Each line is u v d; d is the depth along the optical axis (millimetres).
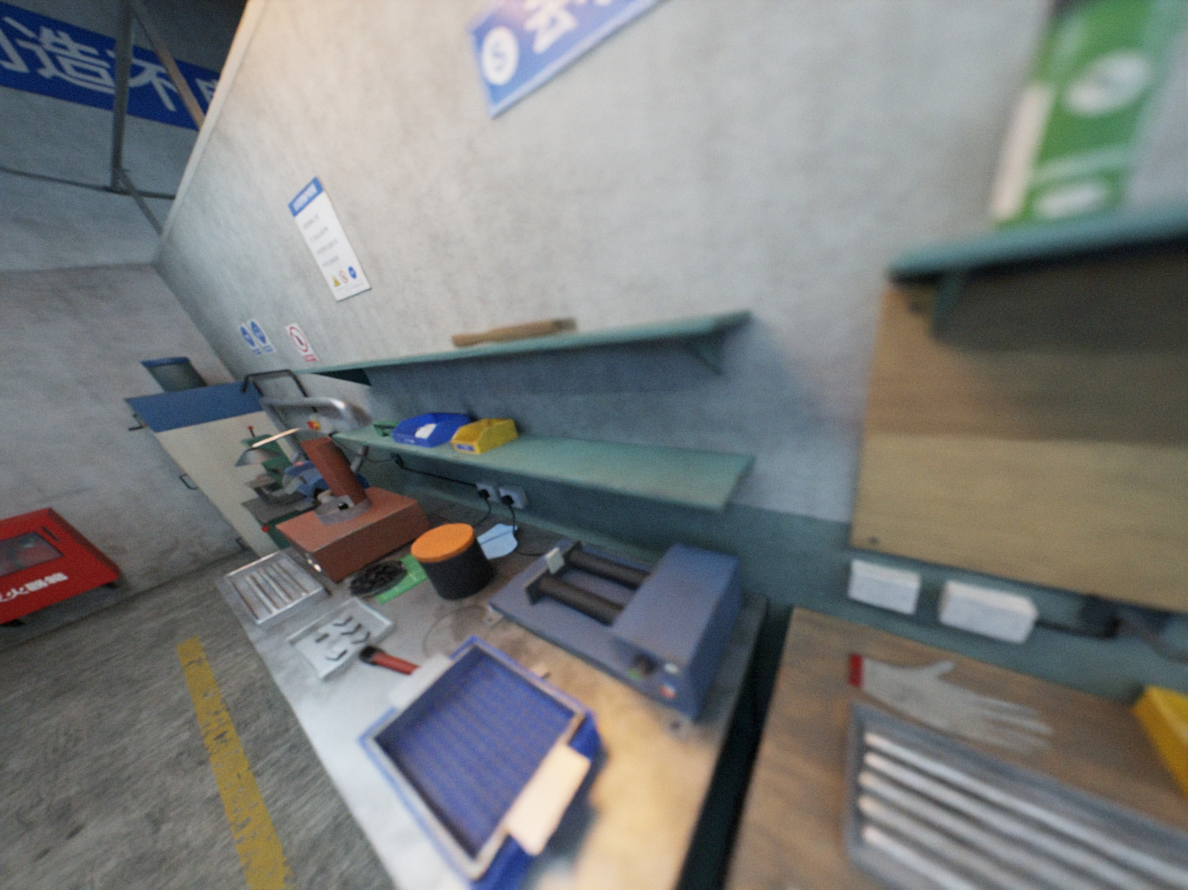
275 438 1240
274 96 864
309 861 962
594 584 835
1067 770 451
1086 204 258
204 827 1067
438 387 1112
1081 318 353
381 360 820
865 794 454
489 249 736
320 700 687
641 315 625
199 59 2341
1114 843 379
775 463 625
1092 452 394
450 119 640
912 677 574
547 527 1170
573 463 714
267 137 959
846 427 535
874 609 660
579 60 491
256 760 1231
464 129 635
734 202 474
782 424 585
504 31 519
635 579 762
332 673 733
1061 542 447
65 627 2098
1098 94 235
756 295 514
